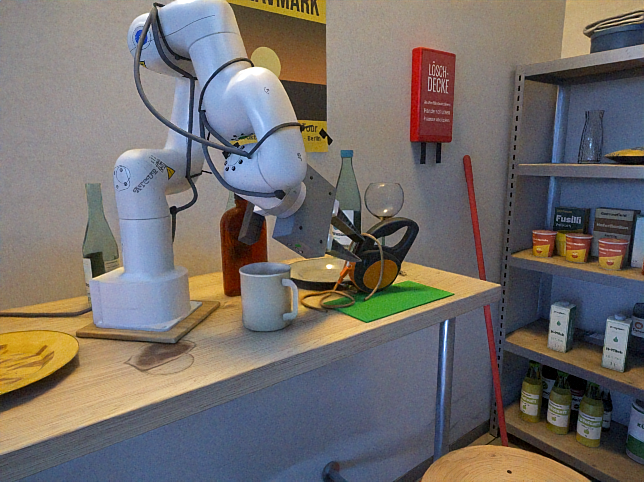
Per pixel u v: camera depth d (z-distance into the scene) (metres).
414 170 1.445
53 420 0.464
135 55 0.569
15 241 0.807
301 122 1.146
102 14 0.837
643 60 1.455
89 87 0.842
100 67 0.848
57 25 0.797
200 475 1.122
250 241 0.724
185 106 0.753
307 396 1.306
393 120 1.352
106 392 0.518
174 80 0.936
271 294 0.681
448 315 0.826
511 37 1.668
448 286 0.921
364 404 1.468
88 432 0.458
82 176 0.858
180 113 0.759
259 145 0.572
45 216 0.830
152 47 0.609
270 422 1.235
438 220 1.563
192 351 0.625
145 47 0.609
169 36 0.606
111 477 0.982
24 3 0.763
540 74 1.789
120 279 0.696
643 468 1.628
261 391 1.200
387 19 1.276
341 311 0.774
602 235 1.743
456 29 1.468
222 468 1.160
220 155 1.025
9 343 0.623
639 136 1.721
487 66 1.603
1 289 0.805
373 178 1.337
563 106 1.928
